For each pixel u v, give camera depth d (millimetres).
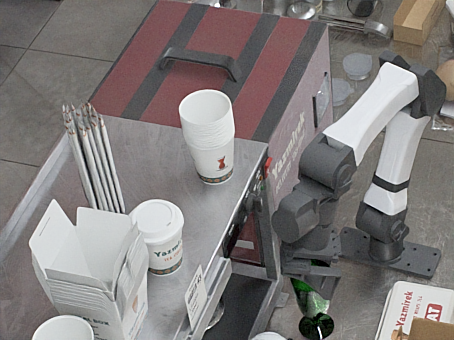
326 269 1866
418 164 2300
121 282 1444
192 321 1616
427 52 2545
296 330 2039
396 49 2564
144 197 1791
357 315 2048
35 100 3967
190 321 1608
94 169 1669
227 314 2024
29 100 3971
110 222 1511
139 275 1498
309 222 1776
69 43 4178
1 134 3859
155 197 1788
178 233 1611
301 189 1790
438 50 2546
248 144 1851
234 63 2076
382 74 1852
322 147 1783
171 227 1605
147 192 1798
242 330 1995
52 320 1428
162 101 2064
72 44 4171
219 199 1771
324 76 2220
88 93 3963
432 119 2389
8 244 1750
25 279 1695
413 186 2258
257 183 1822
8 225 1754
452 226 2173
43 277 1482
